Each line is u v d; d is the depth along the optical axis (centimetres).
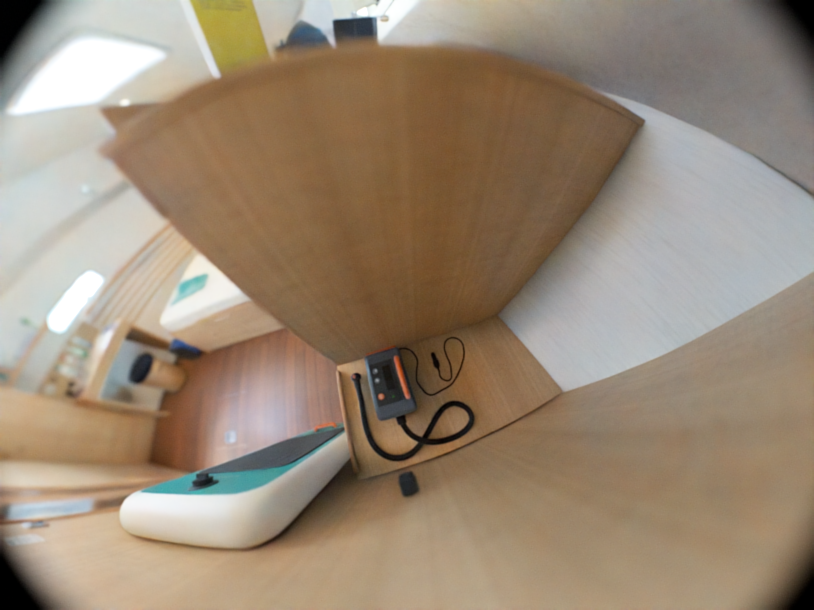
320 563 13.2
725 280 16.7
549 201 34.4
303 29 15.0
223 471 31.3
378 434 58.2
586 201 37.1
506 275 56.1
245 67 8.1
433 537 15.8
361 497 35.1
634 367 37.7
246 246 22.8
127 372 87.2
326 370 132.0
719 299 18.4
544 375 67.0
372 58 11.2
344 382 69.1
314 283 34.1
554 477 18.3
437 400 64.6
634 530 5.8
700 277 21.3
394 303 49.1
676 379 18.6
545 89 15.8
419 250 36.4
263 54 16.0
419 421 60.6
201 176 13.4
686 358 20.9
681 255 23.9
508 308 78.8
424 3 17.0
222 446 93.8
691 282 23.1
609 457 15.4
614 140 23.1
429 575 10.1
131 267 100.2
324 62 10.3
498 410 61.1
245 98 10.2
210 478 23.7
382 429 59.2
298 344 144.7
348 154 18.8
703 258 19.8
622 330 40.0
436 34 26.7
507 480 23.6
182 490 19.0
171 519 12.6
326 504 33.4
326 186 21.1
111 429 55.5
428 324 67.2
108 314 79.0
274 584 9.0
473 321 80.6
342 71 11.5
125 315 94.3
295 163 17.4
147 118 6.5
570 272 50.2
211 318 105.6
